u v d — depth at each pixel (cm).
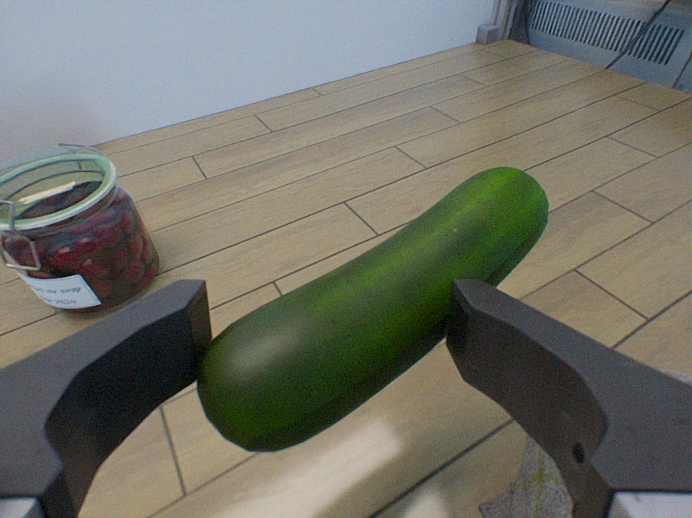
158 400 10.9
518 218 14.3
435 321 13.2
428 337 13.3
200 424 26.2
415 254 13.7
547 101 57.3
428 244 13.9
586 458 7.9
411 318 12.8
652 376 8.3
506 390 10.8
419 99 59.9
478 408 26.0
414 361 13.7
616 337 29.4
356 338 12.0
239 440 11.1
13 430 6.8
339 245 37.8
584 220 38.7
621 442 6.6
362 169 47.0
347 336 11.9
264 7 54.5
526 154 47.6
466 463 23.7
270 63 59.4
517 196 14.6
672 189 41.5
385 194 43.3
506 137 50.7
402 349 12.6
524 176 15.1
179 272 36.2
